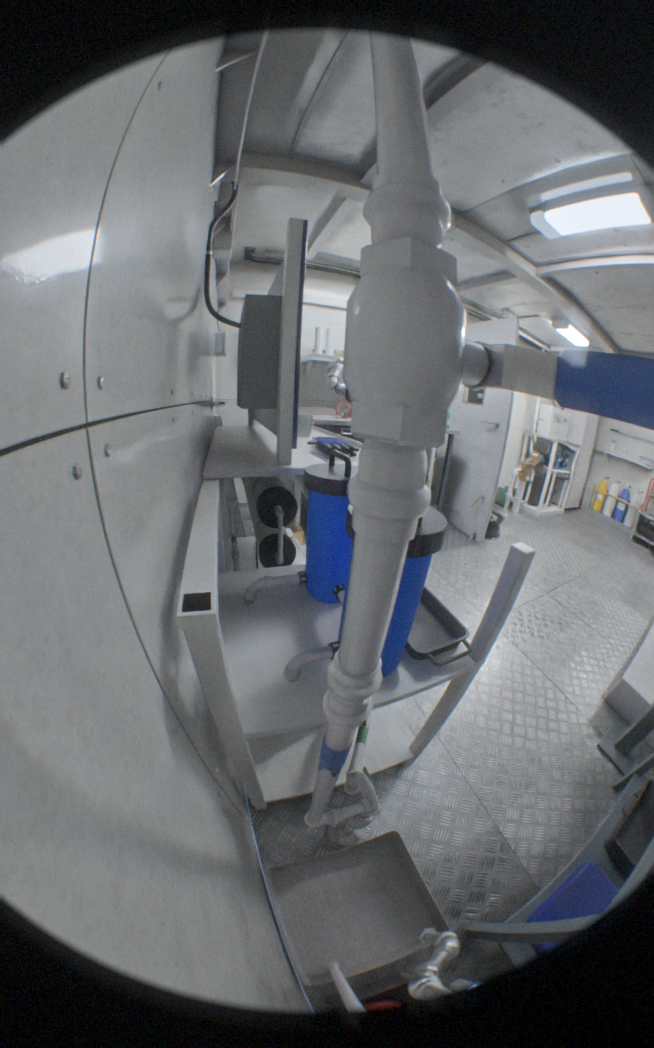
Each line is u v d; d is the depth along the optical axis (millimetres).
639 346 1226
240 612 643
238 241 1359
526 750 705
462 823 517
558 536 2563
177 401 431
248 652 535
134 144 63
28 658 65
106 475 160
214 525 446
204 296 670
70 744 71
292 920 275
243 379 673
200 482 814
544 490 2964
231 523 1330
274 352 666
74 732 78
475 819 518
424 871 393
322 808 266
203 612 264
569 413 2954
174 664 283
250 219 1105
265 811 599
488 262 1210
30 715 56
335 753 176
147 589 234
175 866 96
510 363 81
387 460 92
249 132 433
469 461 2380
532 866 293
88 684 103
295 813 601
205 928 65
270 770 657
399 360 72
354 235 1251
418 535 341
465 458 2427
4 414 60
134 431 218
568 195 383
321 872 421
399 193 52
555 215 509
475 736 816
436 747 801
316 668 510
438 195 51
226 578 762
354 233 1224
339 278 1936
